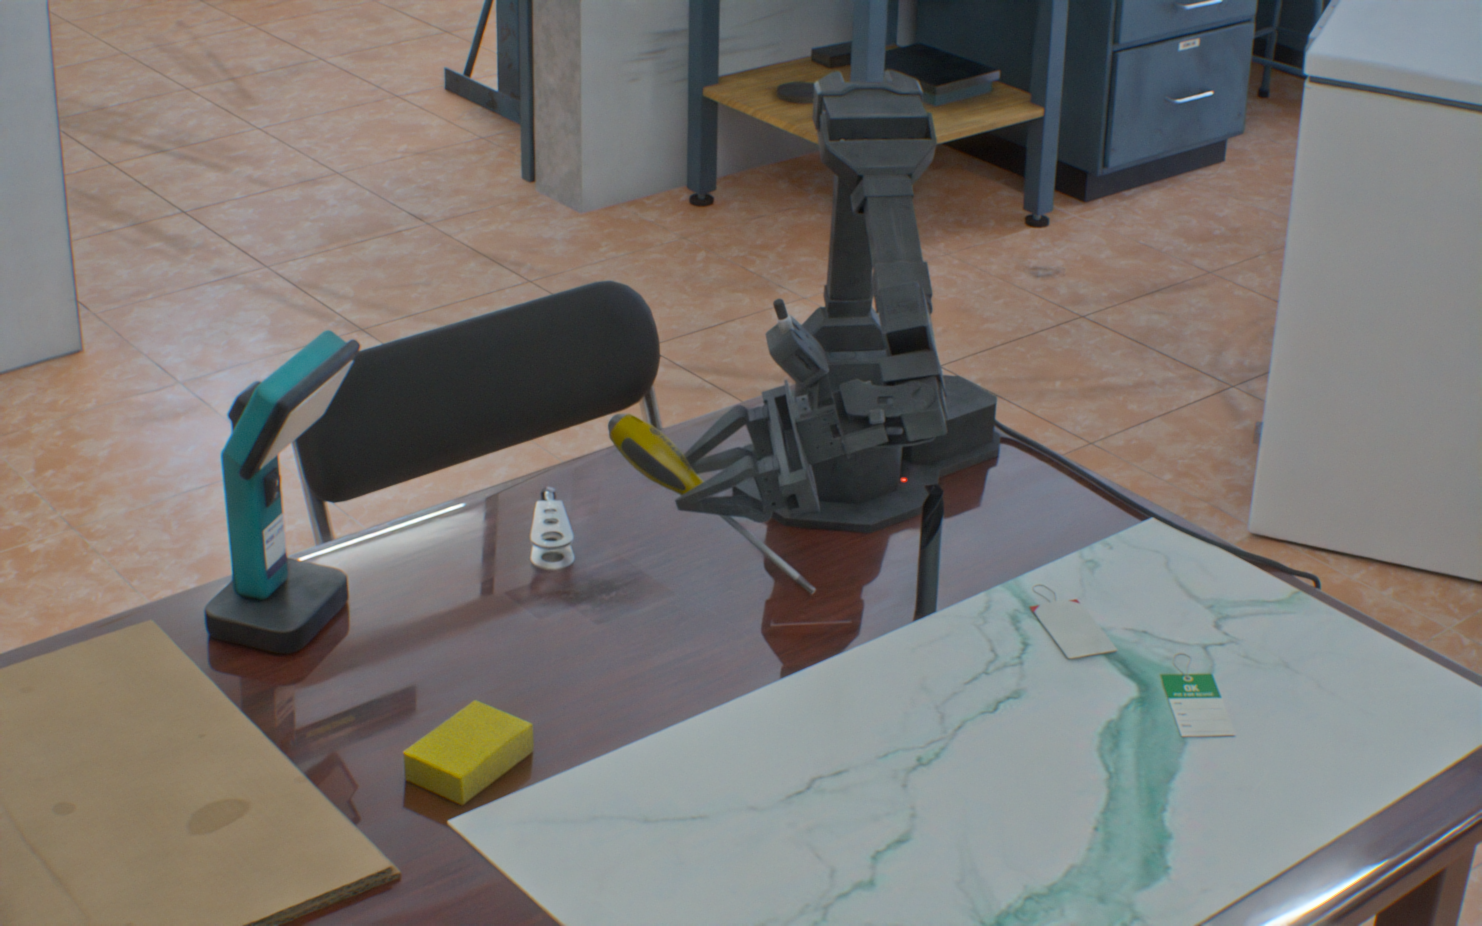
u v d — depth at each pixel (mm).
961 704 1949
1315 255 3507
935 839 1778
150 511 3769
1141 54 4976
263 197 5068
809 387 1844
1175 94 5104
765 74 5008
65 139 5413
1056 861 1754
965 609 2089
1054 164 4934
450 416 2495
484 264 4737
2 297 4174
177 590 3544
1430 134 3350
